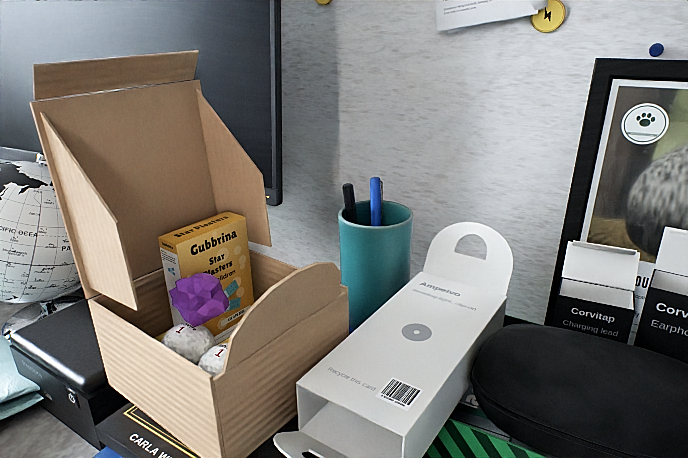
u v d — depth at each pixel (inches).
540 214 22.52
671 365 13.62
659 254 16.37
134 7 23.23
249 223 17.96
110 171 15.56
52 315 20.78
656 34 18.09
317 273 14.09
